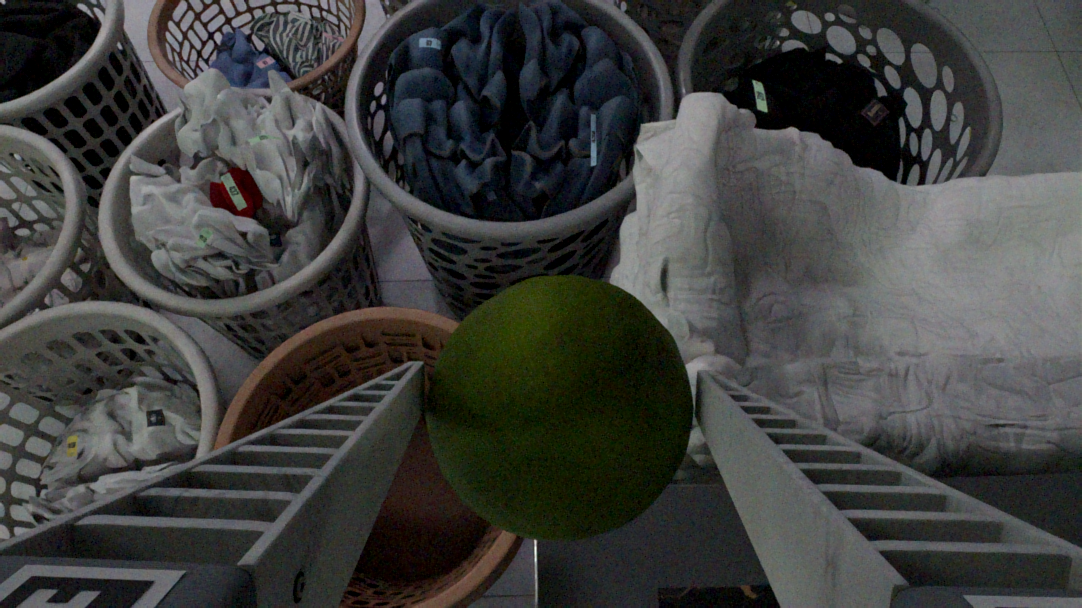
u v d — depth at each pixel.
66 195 1.152
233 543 0.093
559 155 1.084
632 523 0.518
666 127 0.726
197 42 1.831
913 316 0.763
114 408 1.166
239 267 1.098
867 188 0.802
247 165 1.146
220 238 1.042
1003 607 0.079
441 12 1.201
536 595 0.497
